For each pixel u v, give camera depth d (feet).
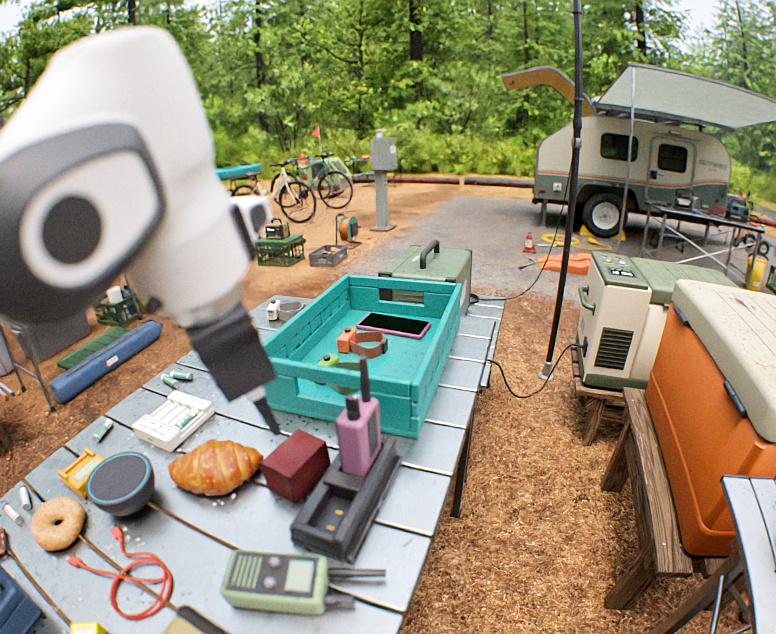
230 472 1.501
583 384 4.463
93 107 0.436
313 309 2.531
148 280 0.716
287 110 45.771
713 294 2.661
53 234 0.397
